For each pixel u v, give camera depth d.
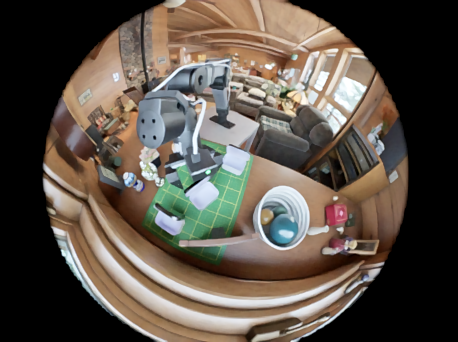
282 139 1.096
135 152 0.406
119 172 0.339
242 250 0.269
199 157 0.145
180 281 0.097
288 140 1.094
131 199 0.296
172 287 0.084
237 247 0.273
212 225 0.300
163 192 0.331
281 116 1.452
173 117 0.117
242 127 0.662
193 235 0.276
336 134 0.893
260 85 1.880
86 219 0.068
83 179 0.148
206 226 0.296
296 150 1.205
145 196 0.314
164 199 0.320
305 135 1.129
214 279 0.162
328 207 0.331
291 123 1.407
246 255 0.260
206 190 0.355
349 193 0.413
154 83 2.423
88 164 0.325
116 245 0.093
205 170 0.148
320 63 0.832
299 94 1.314
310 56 1.100
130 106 2.034
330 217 0.298
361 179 0.275
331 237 0.277
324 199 0.384
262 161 0.451
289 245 0.192
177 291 0.081
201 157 0.159
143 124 0.102
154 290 0.061
